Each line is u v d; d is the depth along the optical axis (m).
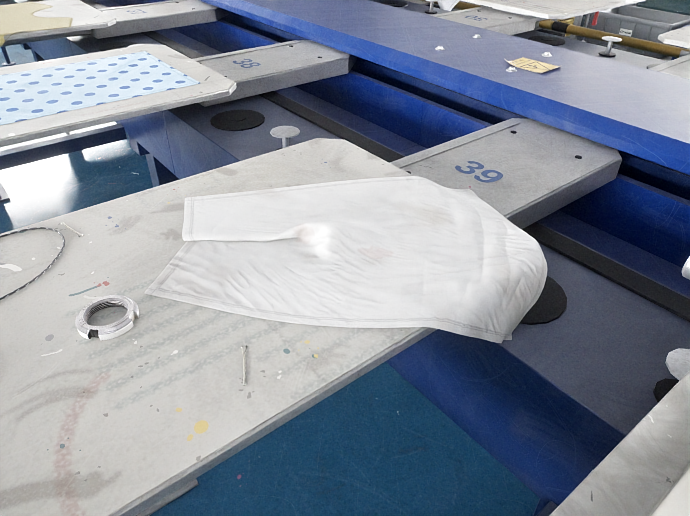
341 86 1.524
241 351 0.510
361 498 1.287
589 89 1.084
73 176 2.629
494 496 1.294
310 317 0.548
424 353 0.771
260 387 0.474
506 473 1.344
